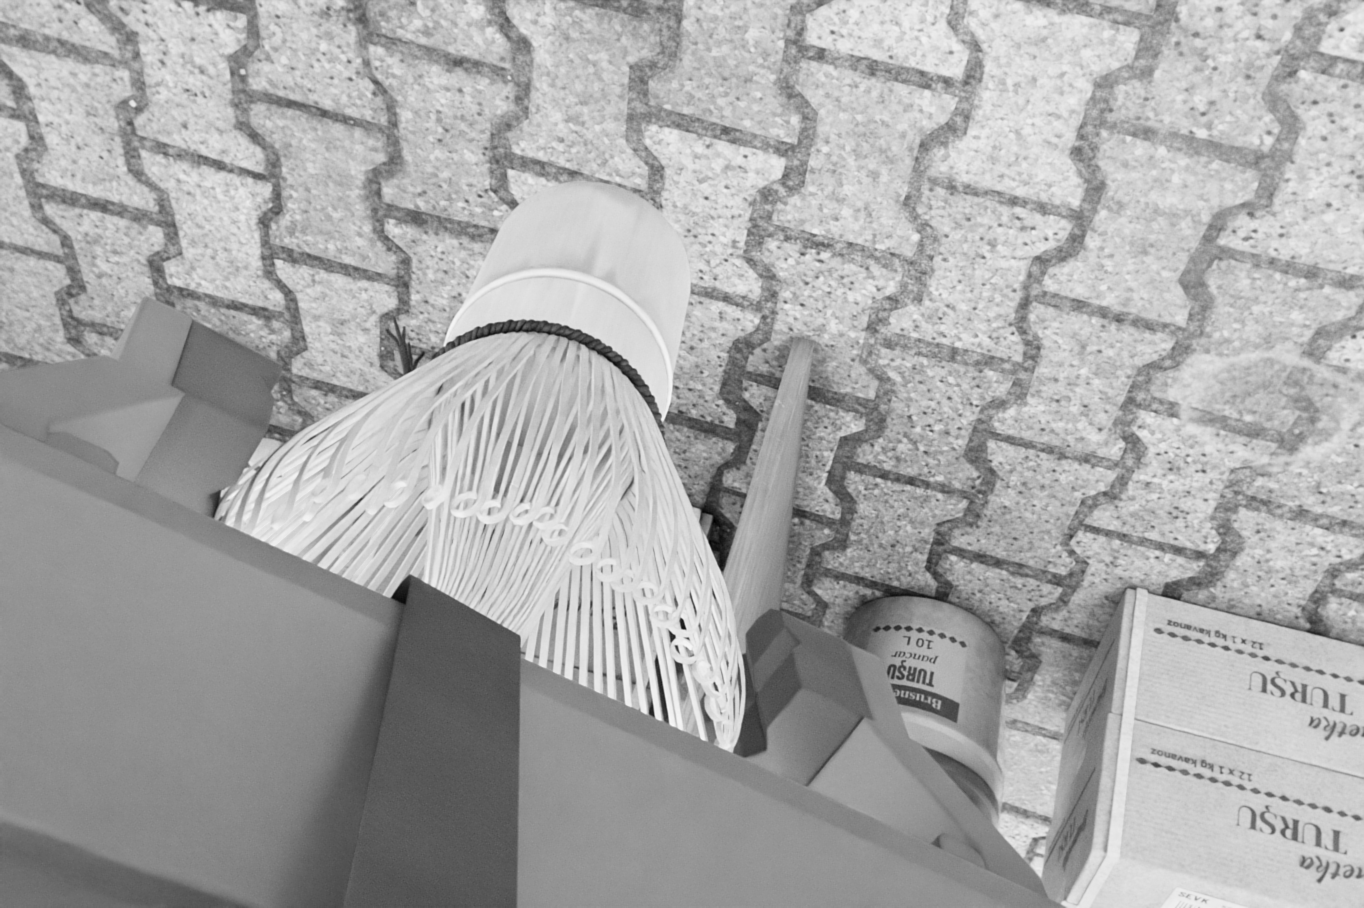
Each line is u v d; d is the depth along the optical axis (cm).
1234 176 156.6
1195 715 195.8
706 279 183.6
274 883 10.2
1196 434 183.3
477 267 191.3
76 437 14.0
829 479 205.1
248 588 12.3
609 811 12.7
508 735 12.0
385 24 167.6
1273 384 175.0
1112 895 191.1
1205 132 153.7
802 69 159.3
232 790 10.6
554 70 166.8
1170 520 195.0
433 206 185.5
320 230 193.1
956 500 201.8
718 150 169.3
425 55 169.9
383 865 9.4
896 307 180.1
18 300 217.5
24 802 9.6
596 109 169.2
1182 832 186.8
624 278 23.5
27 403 13.9
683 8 157.7
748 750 18.8
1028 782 246.3
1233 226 160.9
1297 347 170.4
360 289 199.3
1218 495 190.0
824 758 18.8
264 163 187.4
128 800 10.1
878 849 14.5
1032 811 253.0
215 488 16.3
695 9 157.1
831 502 207.9
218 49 175.8
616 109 168.6
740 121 165.8
